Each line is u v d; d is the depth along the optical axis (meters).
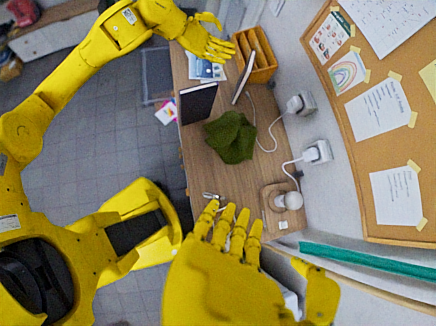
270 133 0.671
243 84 0.545
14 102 1.253
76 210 1.227
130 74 1.544
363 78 0.308
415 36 0.159
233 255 0.146
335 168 0.470
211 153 0.619
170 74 1.600
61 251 0.218
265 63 0.619
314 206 0.585
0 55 1.126
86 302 0.197
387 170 0.295
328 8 0.321
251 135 0.644
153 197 1.047
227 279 0.086
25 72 1.334
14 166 0.172
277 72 0.659
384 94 0.268
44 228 0.194
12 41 0.959
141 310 1.153
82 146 1.337
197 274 0.082
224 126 0.626
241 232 0.185
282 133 0.685
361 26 0.256
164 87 1.563
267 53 0.645
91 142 1.358
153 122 1.488
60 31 1.201
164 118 1.509
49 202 1.186
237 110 0.671
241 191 0.610
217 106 0.660
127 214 0.905
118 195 0.976
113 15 0.231
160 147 1.456
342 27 0.309
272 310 0.075
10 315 0.060
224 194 0.598
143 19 0.280
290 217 0.588
